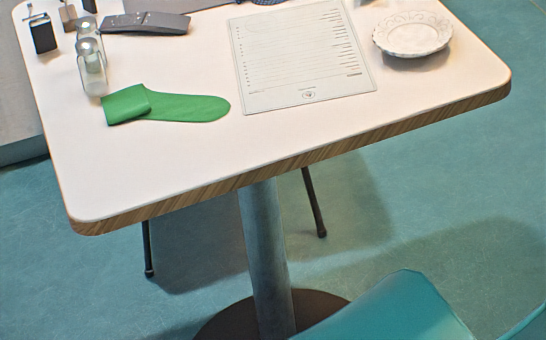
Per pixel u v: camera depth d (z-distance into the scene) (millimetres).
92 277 2494
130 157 1524
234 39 1753
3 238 2657
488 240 2416
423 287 1621
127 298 2420
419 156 2701
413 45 1634
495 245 2400
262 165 1471
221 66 1692
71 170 1517
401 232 2477
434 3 1764
